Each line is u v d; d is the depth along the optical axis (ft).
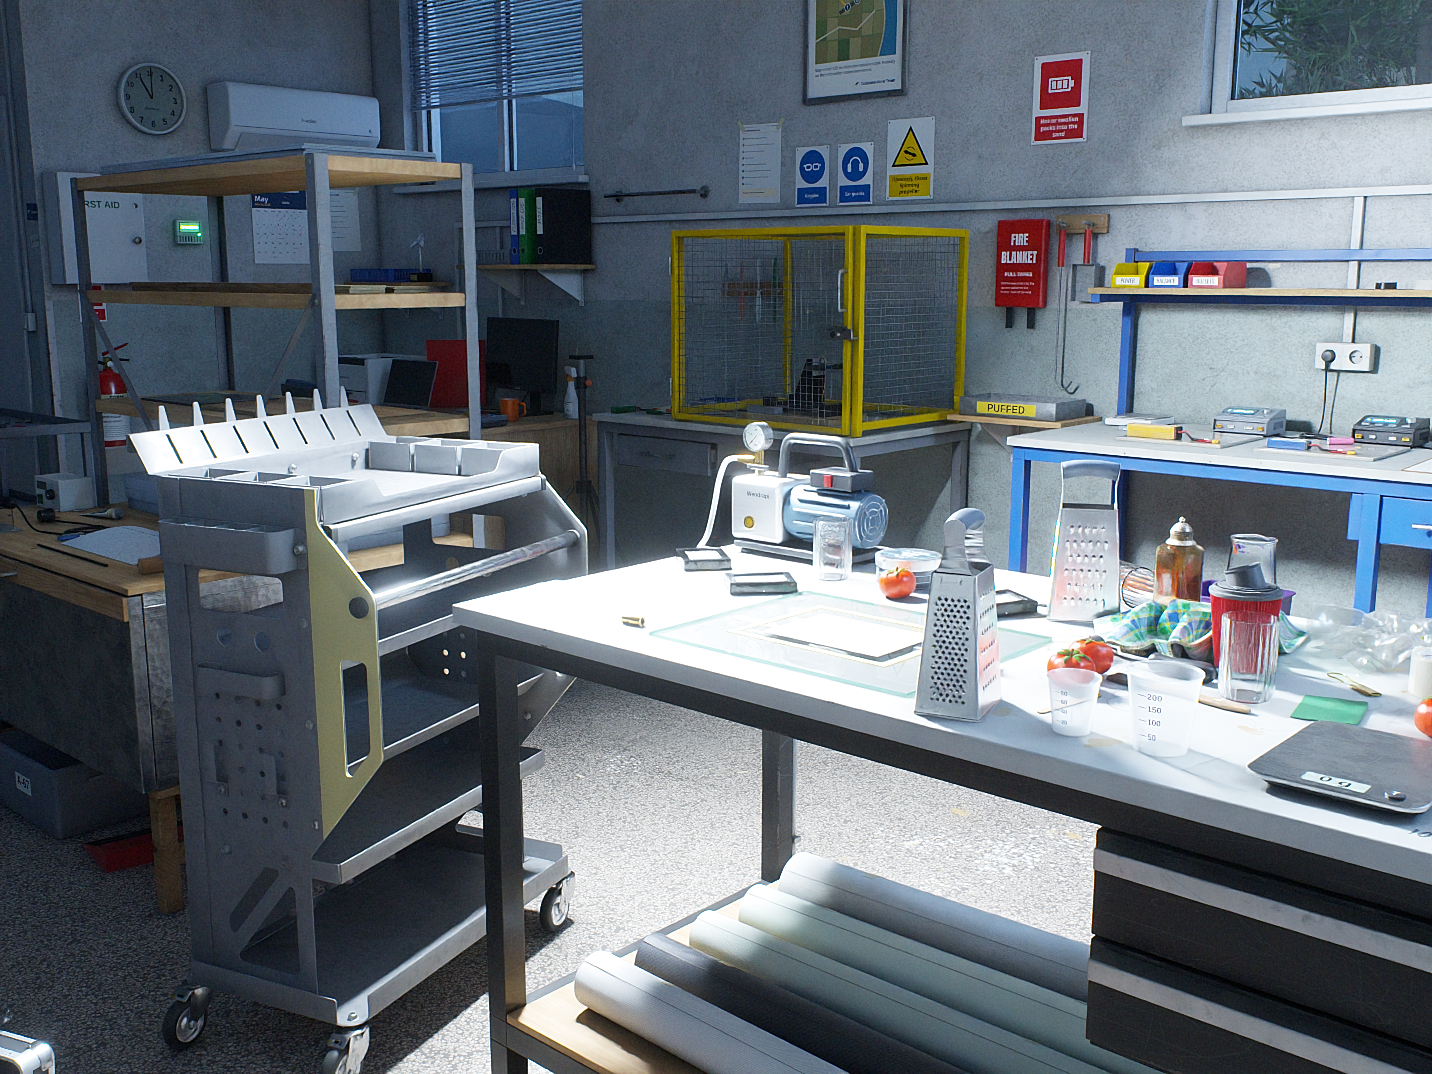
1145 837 4.786
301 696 7.573
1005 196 15.496
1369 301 12.933
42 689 10.452
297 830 7.771
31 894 10.257
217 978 8.080
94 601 9.541
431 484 8.696
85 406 20.160
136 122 20.046
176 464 8.028
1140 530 14.968
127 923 9.799
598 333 20.183
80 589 9.668
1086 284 14.824
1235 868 4.589
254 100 20.791
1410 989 4.257
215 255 13.545
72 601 9.786
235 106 20.583
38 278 19.609
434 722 8.894
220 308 13.651
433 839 10.135
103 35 19.694
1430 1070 4.193
